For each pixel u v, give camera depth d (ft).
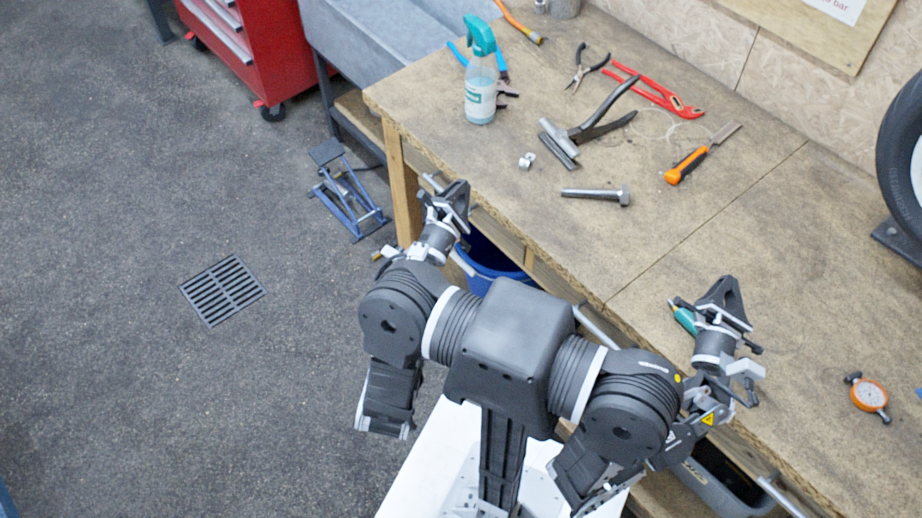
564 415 2.735
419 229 6.483
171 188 8.595
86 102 9.534
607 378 2.704
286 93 8.833
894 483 3.509
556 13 5.749
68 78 9.832
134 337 7.366
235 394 6.970
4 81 9.809
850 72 4.413
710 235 4.441
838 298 4.154
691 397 3.260
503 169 4.795
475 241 6.728
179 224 8.259
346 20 6.713
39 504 6.354
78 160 8.892
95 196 8.532
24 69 9.958
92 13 10.723
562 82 5.316
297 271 7.842
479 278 6.158
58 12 10.748
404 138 5.409
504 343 2.652
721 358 3.284
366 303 2.899
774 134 4.965
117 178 8.702
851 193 4.634
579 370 2.671
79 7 10.818
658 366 2.681
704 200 4.612
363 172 8.717
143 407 6.899
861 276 4.245
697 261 4.323
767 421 3.708
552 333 2.677
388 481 6.443
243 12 7.720
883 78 4.324
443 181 5.270
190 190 8.572
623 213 4.555
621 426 2.631
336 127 8.789
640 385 2.623
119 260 7.959
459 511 4.659
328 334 7.362
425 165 5.371
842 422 3.700
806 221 4.499
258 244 8.072
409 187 5.961
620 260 4.334
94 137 9.133
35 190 8.600
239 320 7.474
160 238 8.139
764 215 4.532
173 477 6.486
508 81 5.299
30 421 6.826
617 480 3.151
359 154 8.900
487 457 3.741
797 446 3.626
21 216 8.358
